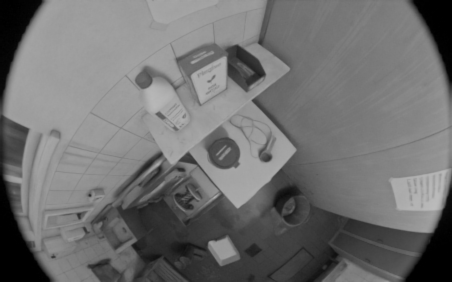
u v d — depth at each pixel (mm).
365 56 215
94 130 289
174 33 274
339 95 404
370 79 245
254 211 1545
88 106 225
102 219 642
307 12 272
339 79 361
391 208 291
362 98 314
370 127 335
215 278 1243
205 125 431
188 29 291
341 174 648
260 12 380
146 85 220
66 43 79
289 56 489
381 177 349
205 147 896
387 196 322
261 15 399
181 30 280
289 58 498
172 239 1412
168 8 198
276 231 1463
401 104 166
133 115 398
